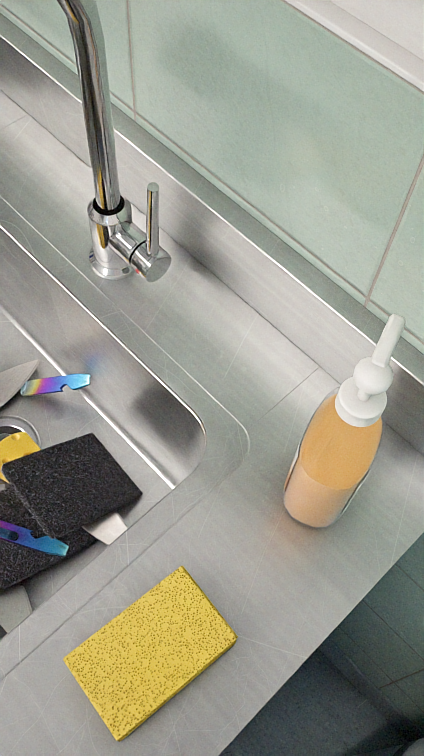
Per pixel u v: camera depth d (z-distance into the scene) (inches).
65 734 20.67
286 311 26.35
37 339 35.61
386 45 13.36
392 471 25.09
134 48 25.00
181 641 20.74
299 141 21.53
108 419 33.98
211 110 23.87
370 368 17.84
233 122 23.38
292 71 19.96
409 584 35.67
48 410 34.12
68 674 21.45
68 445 32.03
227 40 21.17
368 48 13.32
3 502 30.63
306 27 18.61
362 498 24.56
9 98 33.33
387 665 46.27
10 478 29.22
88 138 23.22
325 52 18.65
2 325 36.31
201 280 28.74
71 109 29.31
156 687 20.12
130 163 28.36
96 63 20.63
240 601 22.71
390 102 18.06
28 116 32.81
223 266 27.84
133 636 20.75
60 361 34.85
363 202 21.07
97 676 20.19
